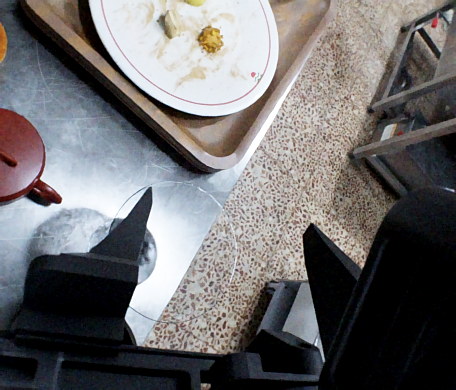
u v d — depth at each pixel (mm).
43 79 427
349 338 65
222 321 1475
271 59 549
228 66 526
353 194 1960
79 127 441
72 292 105
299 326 1290
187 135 468
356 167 2001
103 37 422
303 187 1787
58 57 439
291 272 1682
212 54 515
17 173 351
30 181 357
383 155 1921
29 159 358
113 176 454
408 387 55
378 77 2220
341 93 2024
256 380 97
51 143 422
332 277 184
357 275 174
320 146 1884
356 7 2215
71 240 419
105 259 110
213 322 1455
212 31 505
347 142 1992
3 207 389
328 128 1932
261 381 98
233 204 1576
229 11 541
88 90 452
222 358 101
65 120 434
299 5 634
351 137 2014
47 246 406
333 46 2048
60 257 102
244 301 1539
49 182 416
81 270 101
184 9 502
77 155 435
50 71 432
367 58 2192
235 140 514
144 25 468
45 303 107
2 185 343
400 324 57
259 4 555
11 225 390
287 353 113
